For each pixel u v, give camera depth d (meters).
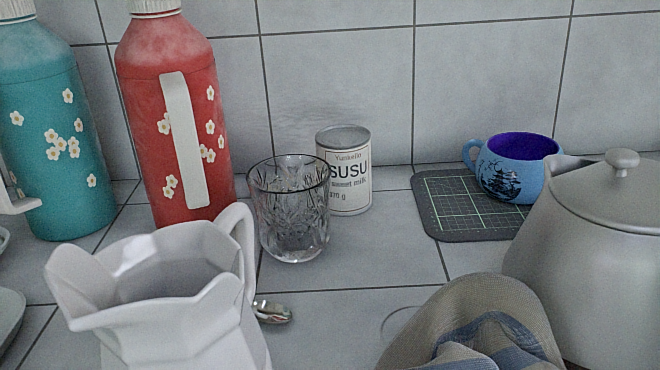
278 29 0.692
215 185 0.622
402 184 0.735
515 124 0.757
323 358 0.467
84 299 0.308
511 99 0.740
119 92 0.730
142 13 0.542
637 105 0.745
